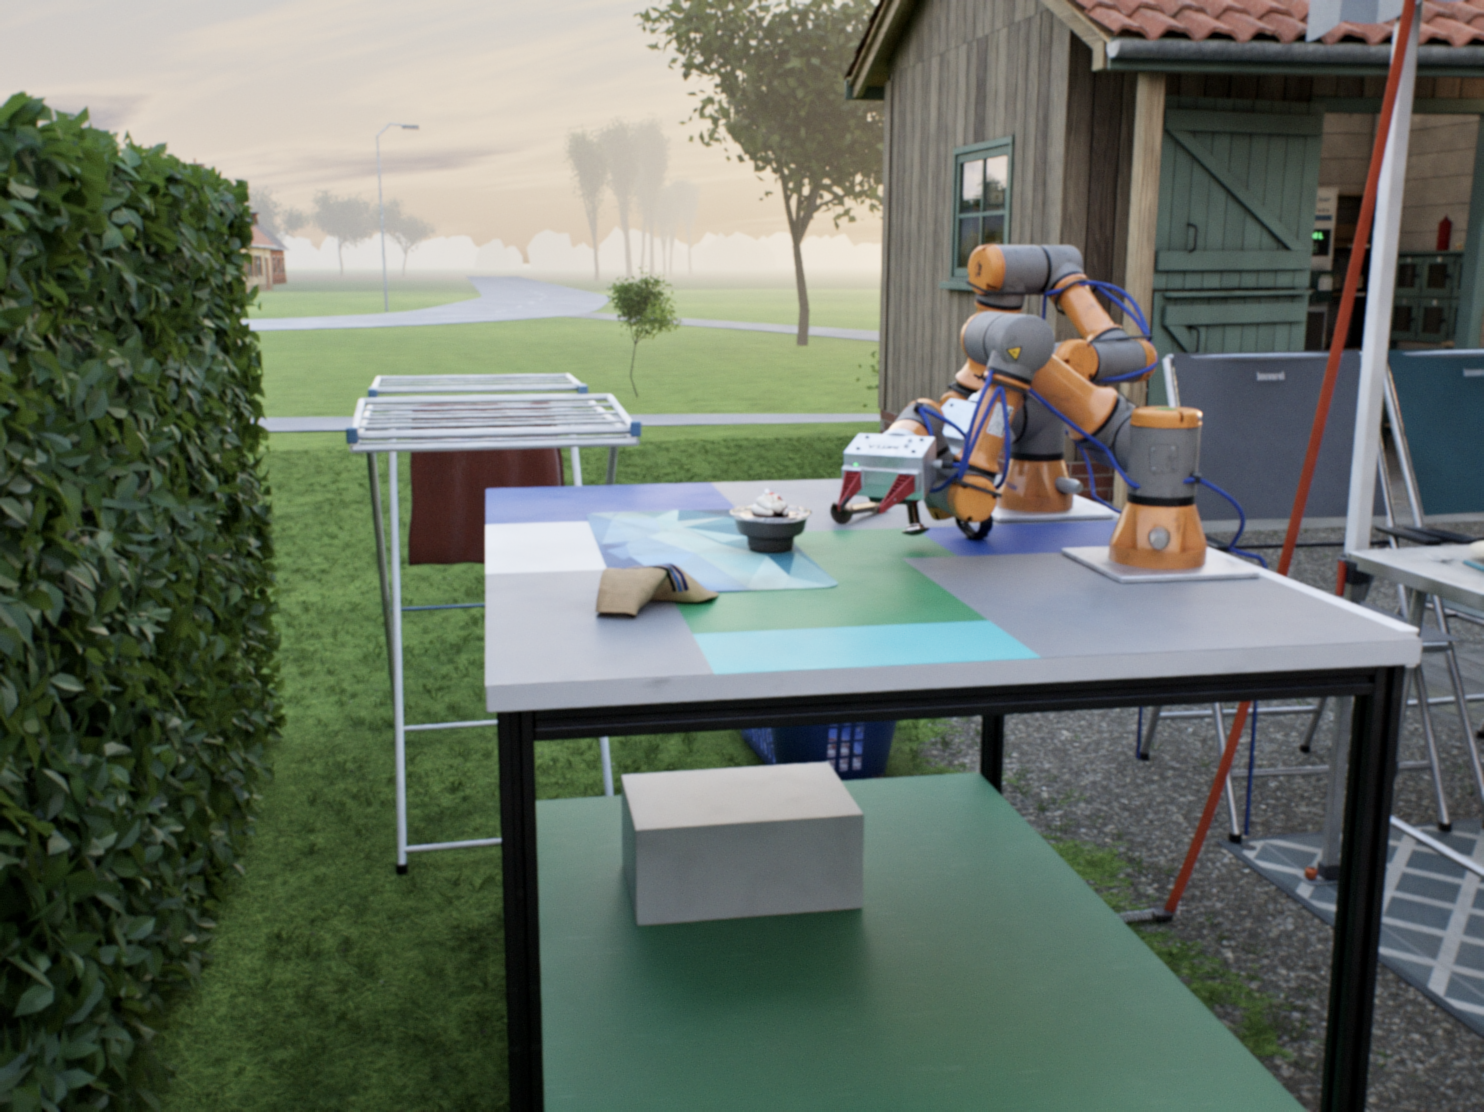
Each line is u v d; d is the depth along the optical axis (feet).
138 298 7.793
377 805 10.837
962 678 4.825
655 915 7.235
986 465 6.093
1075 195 23.368
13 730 4.882
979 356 6.340
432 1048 7.481
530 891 4.741
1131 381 6.869
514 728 4.647
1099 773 11.522
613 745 12.178
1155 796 11.031
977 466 6.087
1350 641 5.079
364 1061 7.391
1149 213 21.039
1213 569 6.131
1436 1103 7.057
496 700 4.556
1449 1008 7.921
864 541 6.893
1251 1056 6.074
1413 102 24.287
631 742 12.254
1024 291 7.124
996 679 4.848
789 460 29.770
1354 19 8.775
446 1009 7.894
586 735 4.667
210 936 8.428
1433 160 32.271
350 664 14.645
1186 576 6.027
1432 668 14.535
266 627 11.831
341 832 10.336
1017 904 7.482
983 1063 6.006
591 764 11.718
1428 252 29.519
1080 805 10.843
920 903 7.490
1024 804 10.860
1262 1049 7.514
